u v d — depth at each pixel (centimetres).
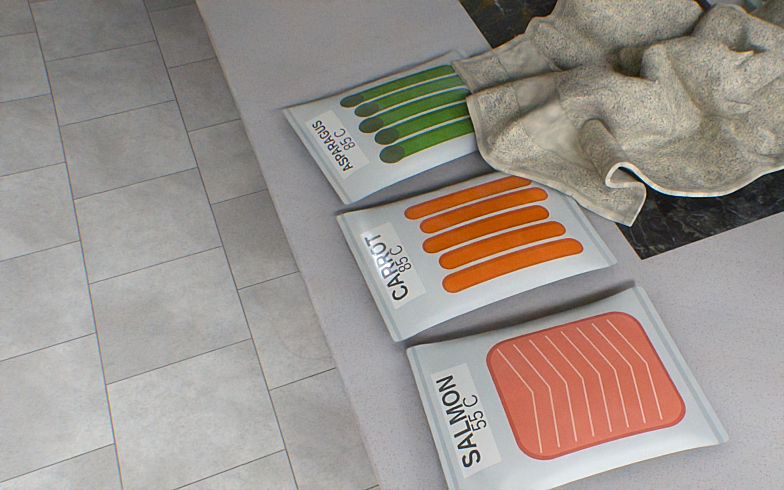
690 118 58.8
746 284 51.4
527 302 50.7
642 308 49.1
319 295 51.2
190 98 202.8
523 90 57.1
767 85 60.8
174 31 219.6
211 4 70.6
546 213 53.3
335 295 51.2
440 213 52.9
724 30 60.8
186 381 152.7
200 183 184.7
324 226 54.9
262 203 180.7
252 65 65.5
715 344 48.6
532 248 51.1
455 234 51.6
